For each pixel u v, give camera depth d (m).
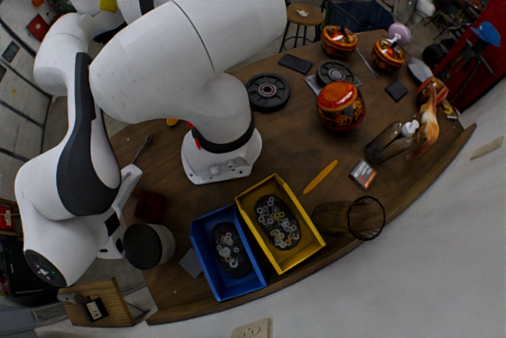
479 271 0.060
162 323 0.326
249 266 0.392
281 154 0.481
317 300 0.226
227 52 0.170
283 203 0.428
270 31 0.177
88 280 1.229
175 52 0.142
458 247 0.113
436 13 1.743
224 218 0.444
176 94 0.176
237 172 0.470
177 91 0.174
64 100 2.057
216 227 0.426
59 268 0.118
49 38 0.151
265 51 1.758
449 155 0.359
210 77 0.192
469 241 0.103
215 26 0.144
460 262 0.093
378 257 0.244
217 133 0.308
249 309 0.294
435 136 0.330
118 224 0.280
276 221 0.417
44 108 2.005
